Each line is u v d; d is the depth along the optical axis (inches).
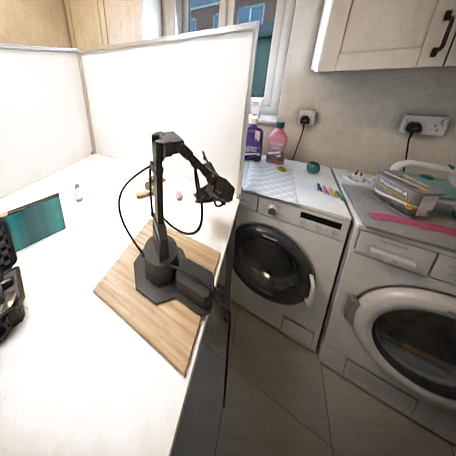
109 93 56.34
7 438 16.54
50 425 16.90
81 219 38.14
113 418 16.94
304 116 52.54
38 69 49.88
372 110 47.33
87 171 55.88
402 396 37.99
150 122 50.72
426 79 42.16
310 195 41.25
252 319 52.47
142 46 45.89
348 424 38.20
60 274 28.34
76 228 36.09
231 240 44.46
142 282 25.66
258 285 48.30
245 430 37.79
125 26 64.34
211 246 31.00
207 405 40.40
